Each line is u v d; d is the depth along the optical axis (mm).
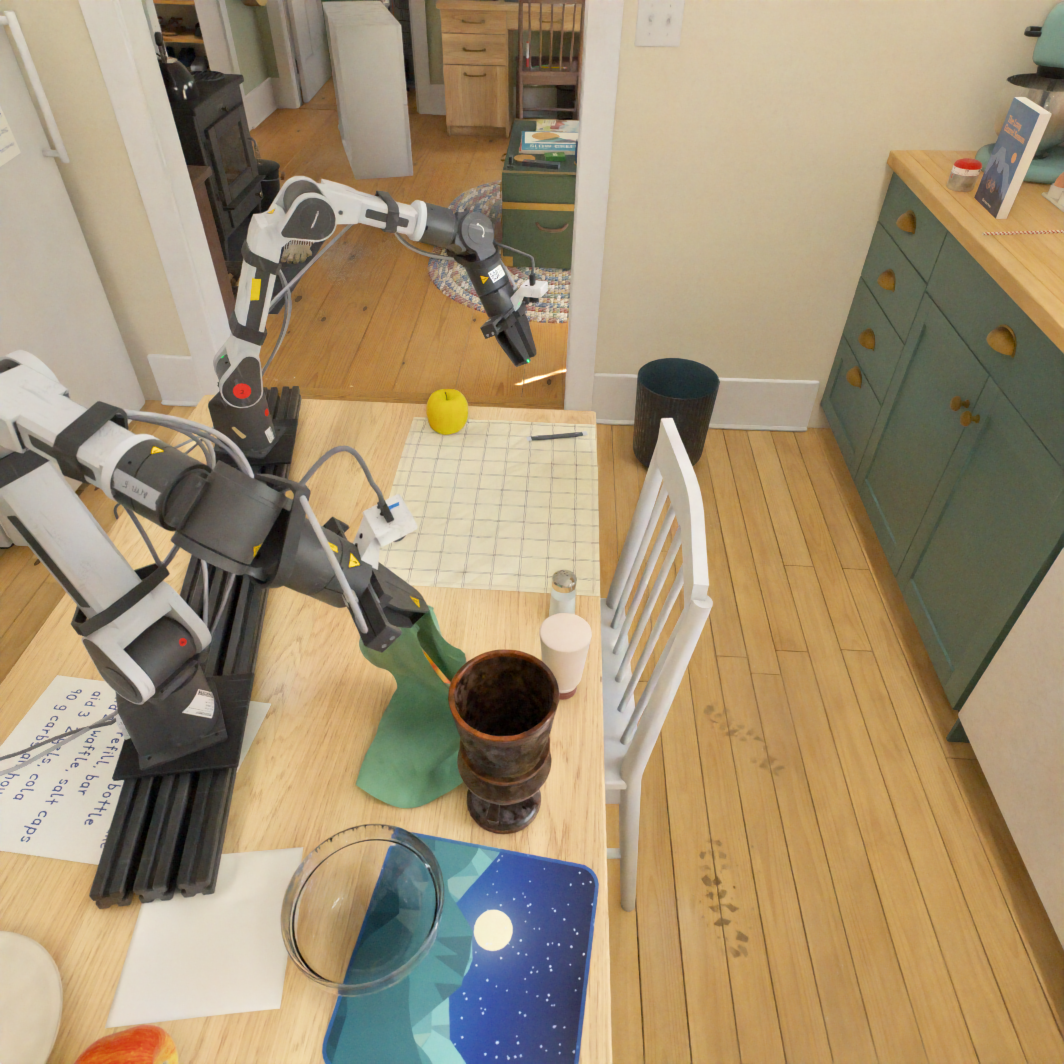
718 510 2451
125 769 863
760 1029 1387
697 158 2243
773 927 1513
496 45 5076
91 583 759
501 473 1334
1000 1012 1418
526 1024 716
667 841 1636
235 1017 719
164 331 2691
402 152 4720
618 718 1317
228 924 778
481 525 1231
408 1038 707
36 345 2202
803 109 2152
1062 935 1393
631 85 2133
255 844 839
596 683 1003
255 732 941
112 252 2519
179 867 790
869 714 1884
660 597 2163
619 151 2241
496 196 4559
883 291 2255
